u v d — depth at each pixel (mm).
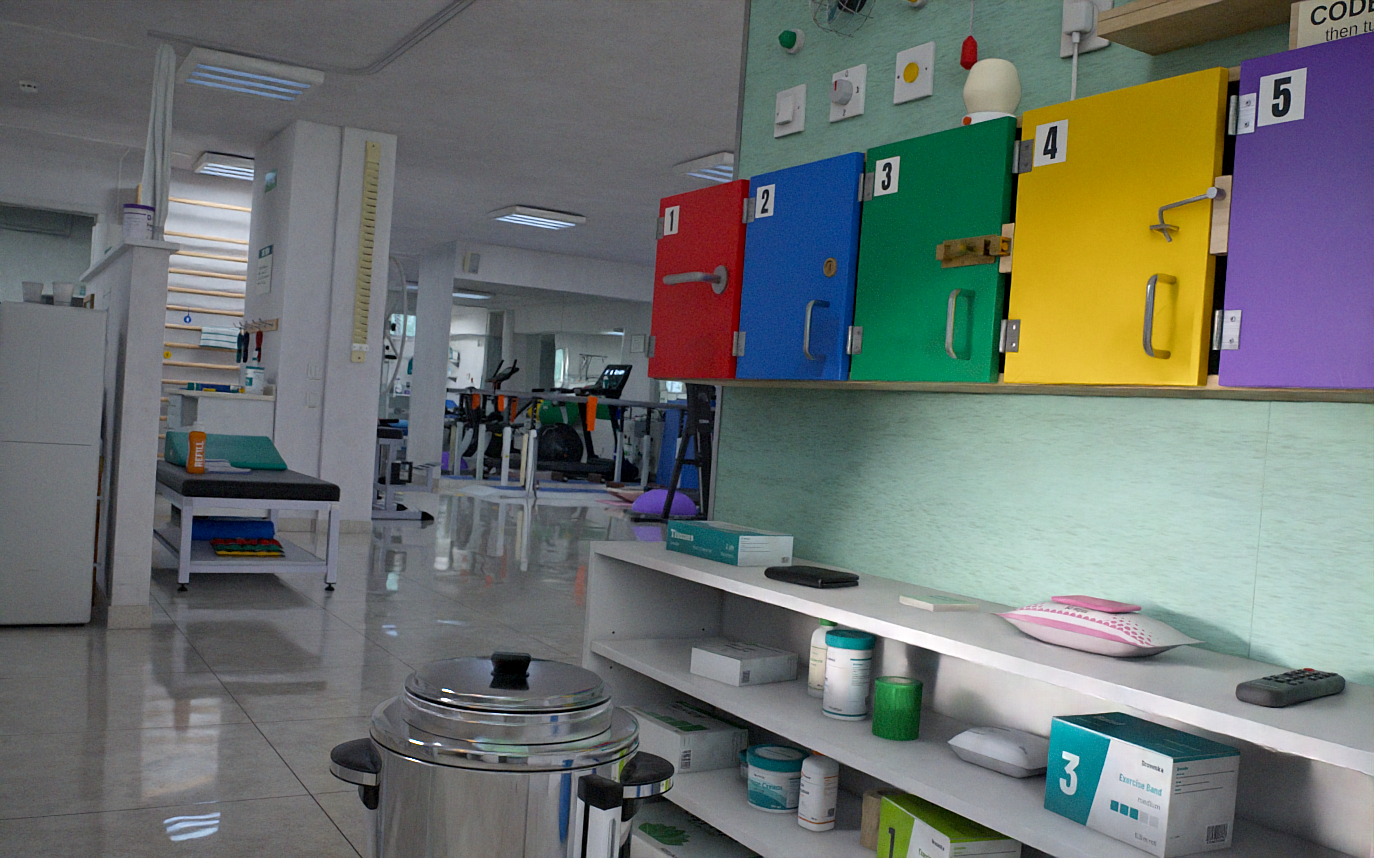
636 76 5813
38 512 3950
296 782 2609
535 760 1219
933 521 1847
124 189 8915
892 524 1927
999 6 1776
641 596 2211
